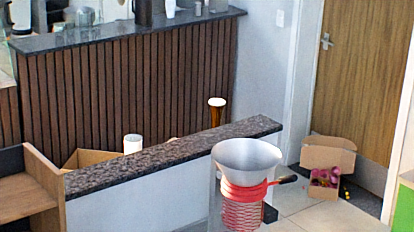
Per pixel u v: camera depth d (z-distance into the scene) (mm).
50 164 2171
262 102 5355
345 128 5010
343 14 4767
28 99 4422
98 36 4498
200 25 5088
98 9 7107
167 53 4991
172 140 3070
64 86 4567
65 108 4635
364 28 4648
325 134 5190
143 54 4867
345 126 5005
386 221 4597
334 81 4986
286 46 4987
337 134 5089
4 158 2261
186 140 2907
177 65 5106
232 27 5294
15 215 2084
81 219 2578
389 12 4452
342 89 4942
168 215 2860
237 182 2525
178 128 5326
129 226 2744
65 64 4497
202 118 5457
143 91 4990
